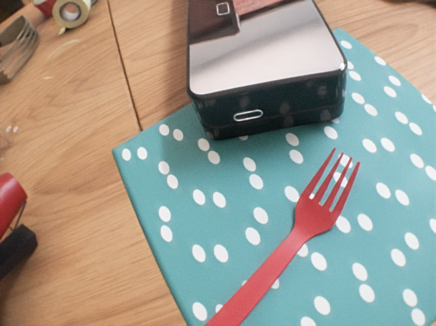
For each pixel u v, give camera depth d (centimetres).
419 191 18.8
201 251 20.2
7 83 38.2
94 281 20.6
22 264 22.4
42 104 32.6
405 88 23.2
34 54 40.1
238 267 19.2
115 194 23.9
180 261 20.2
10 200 19.4
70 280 20.9
